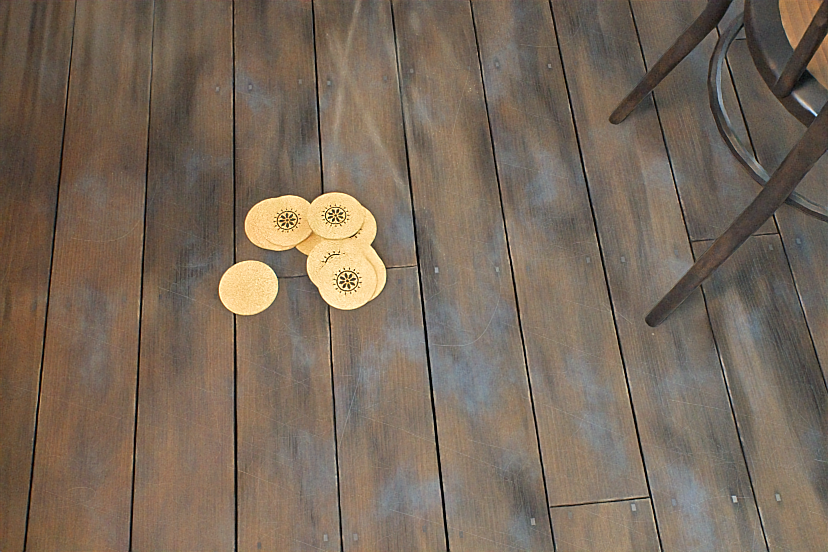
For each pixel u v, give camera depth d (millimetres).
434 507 1187
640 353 1278
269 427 1236
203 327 1302
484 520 1179
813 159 914
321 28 1539
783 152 1422
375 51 1517
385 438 1228
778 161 1415
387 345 1286
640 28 1533
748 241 1354
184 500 1194
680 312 1305
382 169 1415
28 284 1334
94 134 1449
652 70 1301
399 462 1213
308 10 1557
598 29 1533
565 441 1223
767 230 1362
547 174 1408
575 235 1361
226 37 1533
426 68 1500
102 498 1196
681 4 1555
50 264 1349
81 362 1280
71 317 1310
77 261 1350
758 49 954
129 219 1380
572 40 1523
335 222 1356
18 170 1421
